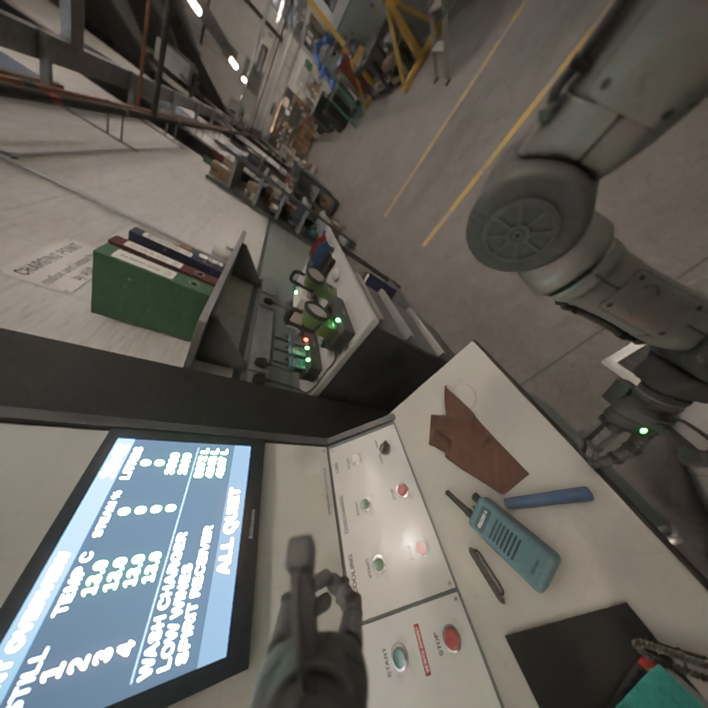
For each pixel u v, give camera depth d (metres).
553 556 0.318
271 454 0.556
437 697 0.349
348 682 0.102
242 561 0.379
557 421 0.690
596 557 0.307
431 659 0.373
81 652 0.252
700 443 0.535
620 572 0.288
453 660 0.367
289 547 0.115
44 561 0.275
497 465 0.428
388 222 2.697
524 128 1.541
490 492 0.425
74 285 0.790
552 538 0.344
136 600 0.294
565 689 0.291
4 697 0.216
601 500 0.318
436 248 1.877
